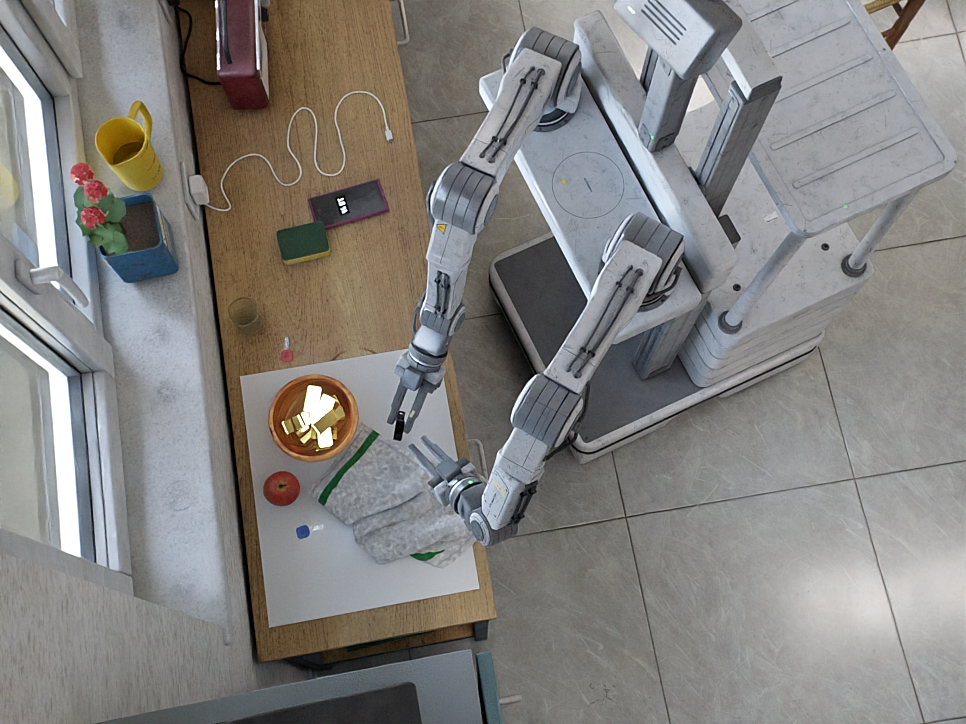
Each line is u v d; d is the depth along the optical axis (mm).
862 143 2067
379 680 1172
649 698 2911
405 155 2429
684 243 1887
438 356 2080
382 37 2504
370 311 2335
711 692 2917
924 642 2958
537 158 2063
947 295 3210
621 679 2922
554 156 2064
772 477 3066
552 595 2976
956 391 3137
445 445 2260
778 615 2970
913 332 3180
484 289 3201
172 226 2132
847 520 3038
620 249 1848
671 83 1768
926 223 3268
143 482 2003
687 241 1983
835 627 2964
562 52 1947
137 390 2047
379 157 2427
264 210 2392
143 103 2079
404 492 2181
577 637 2948
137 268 2048
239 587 2142
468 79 3376
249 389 2286
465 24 3424
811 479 3066
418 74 3378
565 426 1724
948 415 3118
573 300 2959
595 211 2037
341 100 2459
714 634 2955
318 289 2346
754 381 3047
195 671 1709
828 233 2586
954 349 3169
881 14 3445
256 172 2414
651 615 2965
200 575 1961
